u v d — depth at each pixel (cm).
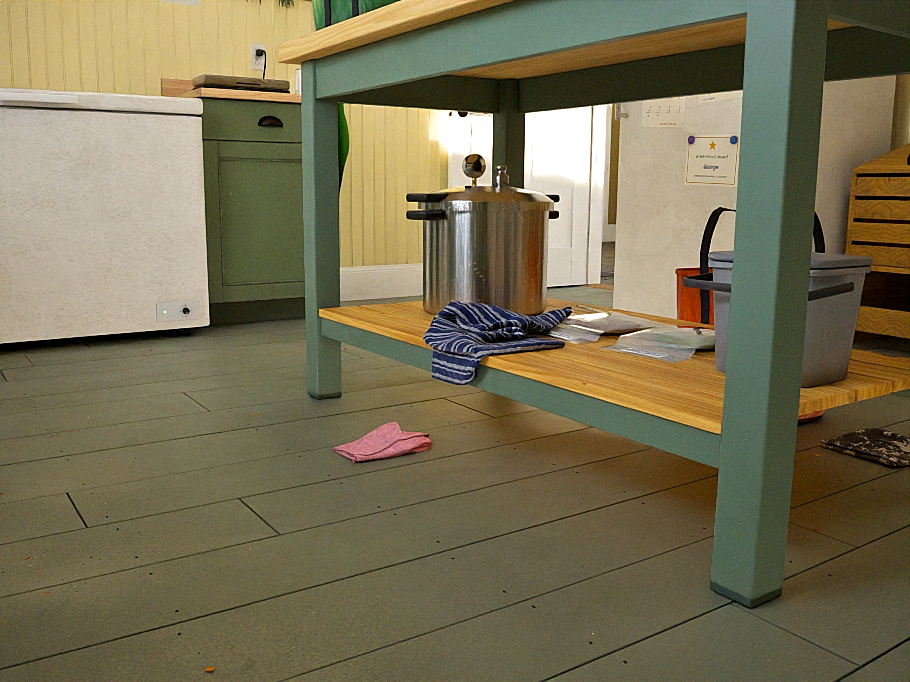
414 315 202.5
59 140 270.4
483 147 433.2
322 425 194.0
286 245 338.5
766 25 98.7
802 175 100.7
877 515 141.1
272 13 372.1
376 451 170.8
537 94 230.9
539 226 197.5
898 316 285.0
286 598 111.2
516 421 198.6
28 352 276.4
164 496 147.5
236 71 367.1
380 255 422.0
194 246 300.8
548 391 141.0
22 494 147.4
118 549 125.4
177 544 127.6
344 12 188.4
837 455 174.1
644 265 333.7
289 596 111.8
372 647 99.4
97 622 103.9
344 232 408.8
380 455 169.1
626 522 138.2
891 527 135.9
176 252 297.5
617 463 168.3
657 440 121.4
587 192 476.8
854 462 169.5
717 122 297.9
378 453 169.5
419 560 123.3
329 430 190.0
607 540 130.9
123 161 282.7
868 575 118.4
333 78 195.5
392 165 418.0
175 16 349.0
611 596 112.4
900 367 145.9
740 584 109.7
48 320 276.9
